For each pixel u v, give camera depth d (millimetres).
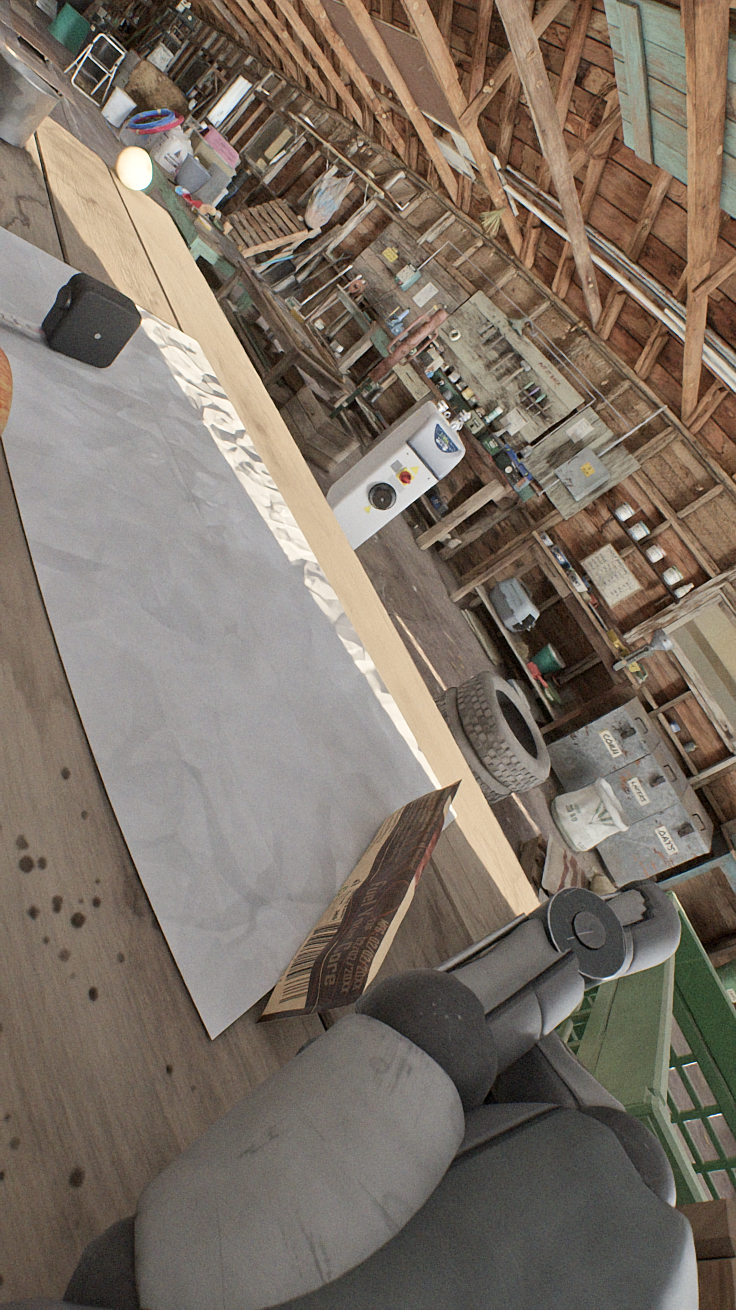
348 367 4902
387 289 5262
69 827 185
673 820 3020
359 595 549
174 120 5213
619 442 3963
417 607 3289
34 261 399
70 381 346
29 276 378
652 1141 53
